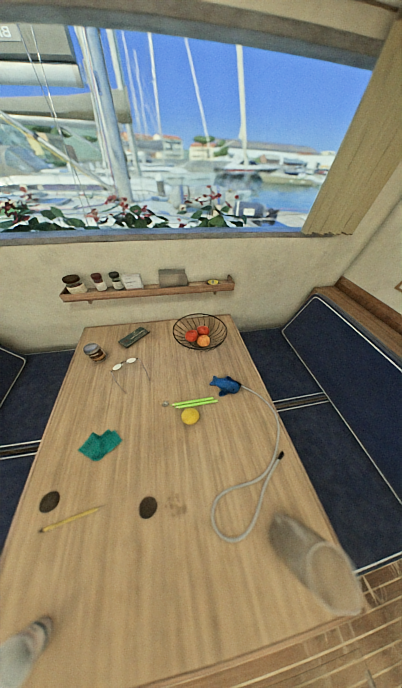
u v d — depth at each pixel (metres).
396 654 0.605
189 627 0.342
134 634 0.333
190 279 0.908
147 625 0.342
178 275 0.789
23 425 0.814
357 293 0.992
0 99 4.294
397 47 0.387
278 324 1.409
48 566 0.395
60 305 0.897
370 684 0.555
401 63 0.413
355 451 0.784
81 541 0.428
